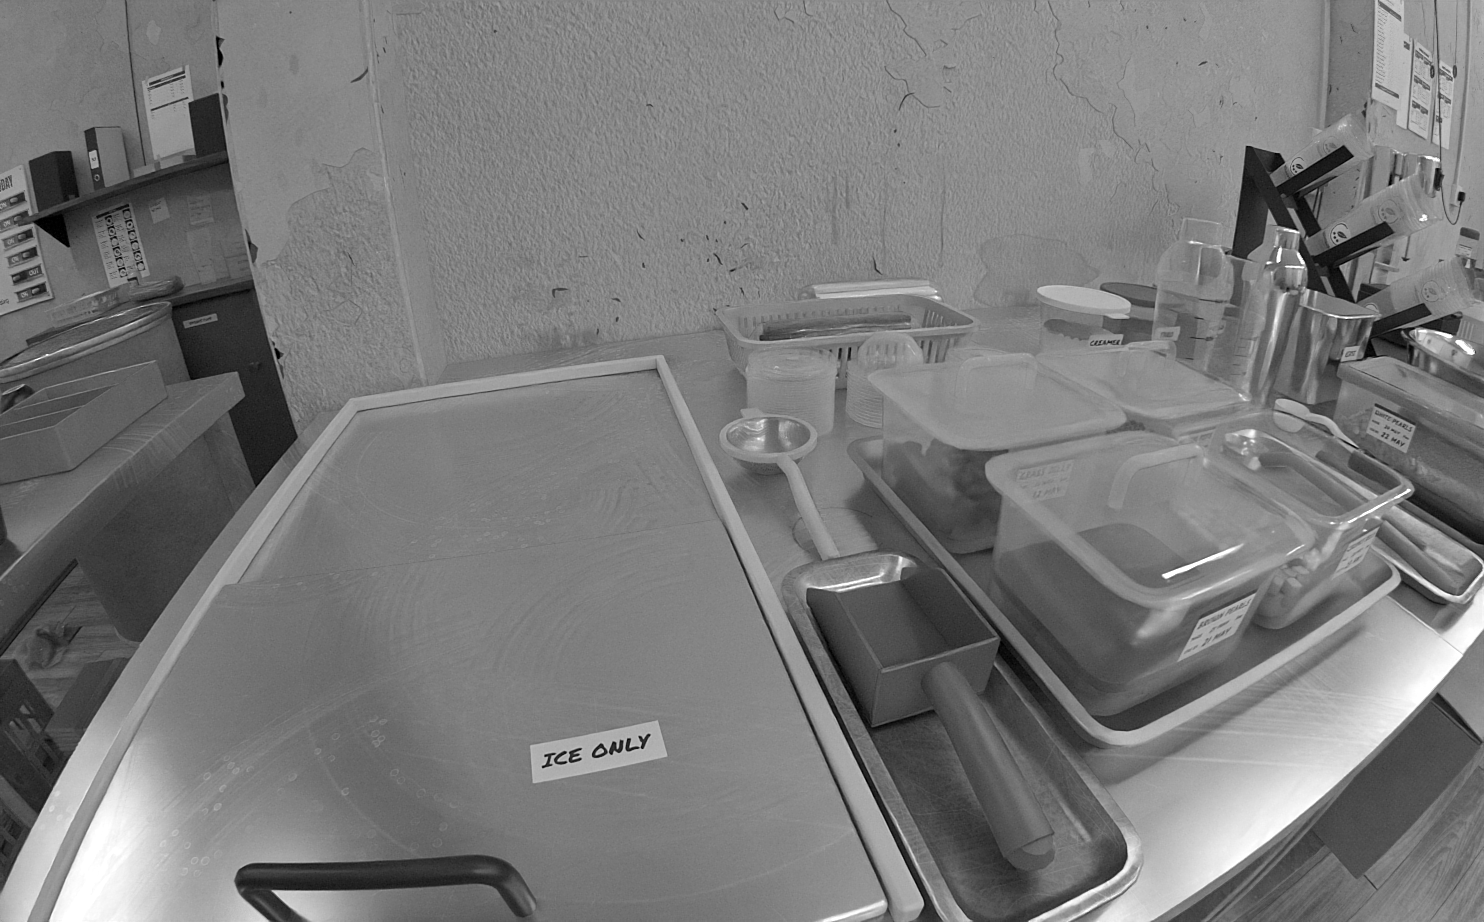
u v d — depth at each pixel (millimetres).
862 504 534
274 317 736
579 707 327
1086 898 202
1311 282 859
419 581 431
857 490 555
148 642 373
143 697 302
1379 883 633
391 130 714
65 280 1634
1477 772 716
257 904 186
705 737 307
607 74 829
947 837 256
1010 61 936
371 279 750
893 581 426
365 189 700
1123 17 928
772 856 243
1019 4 891
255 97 608
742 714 320
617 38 808
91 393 635
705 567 440
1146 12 929
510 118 825
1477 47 1133
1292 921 651
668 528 486
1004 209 1059
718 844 250
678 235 960
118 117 1477
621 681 344
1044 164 1035
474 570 443
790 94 897
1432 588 314
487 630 384
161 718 292
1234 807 236
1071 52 945
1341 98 1047
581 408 756
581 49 804
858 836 250
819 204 986
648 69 838
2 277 1517
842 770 281
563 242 924
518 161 856
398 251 748
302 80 618
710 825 259
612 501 557
